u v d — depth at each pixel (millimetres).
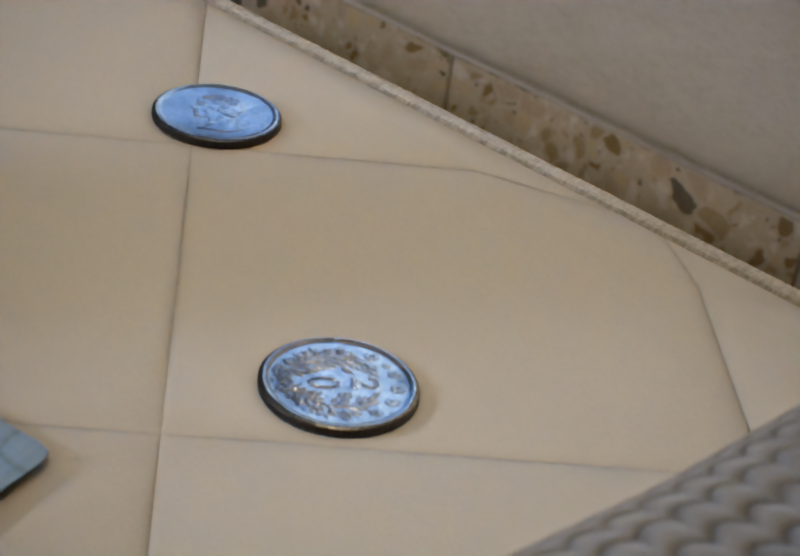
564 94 1682
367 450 343
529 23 1684
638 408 366
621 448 354
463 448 347
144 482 326
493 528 328
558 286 404
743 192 1569
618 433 358
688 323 397
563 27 1658
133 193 415
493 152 471
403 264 403
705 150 1594
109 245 395
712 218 1597
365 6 1812
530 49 1693
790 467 209
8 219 399
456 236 417
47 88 455
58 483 323
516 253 414
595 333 389
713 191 1587
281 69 482
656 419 364
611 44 1627
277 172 433
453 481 338
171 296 380
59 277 381
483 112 1741
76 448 332
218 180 426
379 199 428
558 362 377
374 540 320
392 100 490
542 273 408
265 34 517
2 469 319
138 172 424
